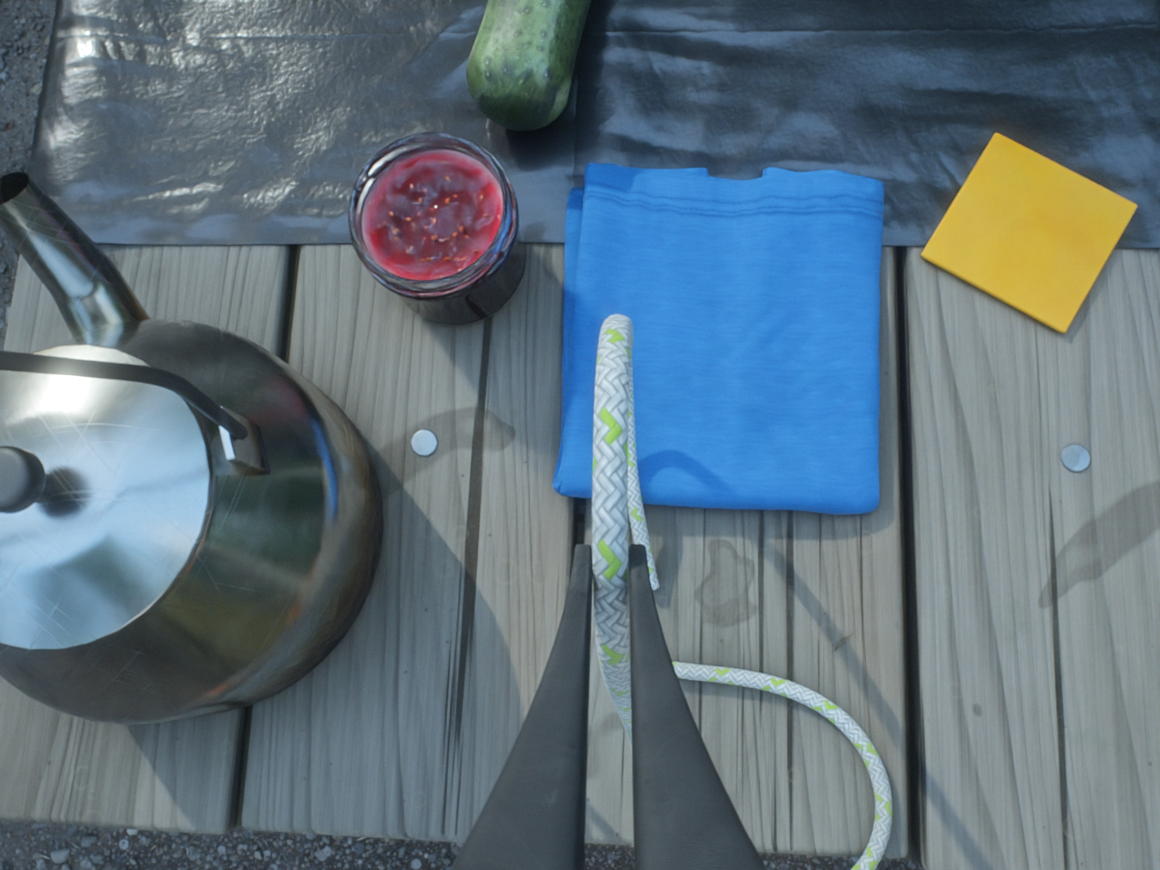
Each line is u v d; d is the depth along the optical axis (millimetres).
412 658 468
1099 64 502
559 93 482
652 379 477
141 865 1180
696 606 464
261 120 533
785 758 447
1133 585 451
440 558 477
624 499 195
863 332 471
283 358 516
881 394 478
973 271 483
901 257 504
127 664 369
